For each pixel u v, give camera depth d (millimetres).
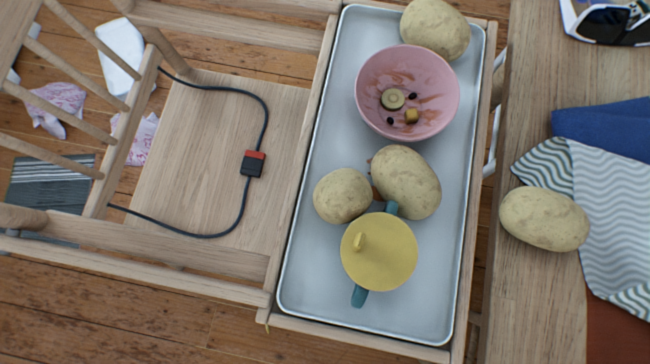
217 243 610
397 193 381
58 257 402
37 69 1335
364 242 335
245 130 662
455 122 460
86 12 1397
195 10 527
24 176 1230
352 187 340
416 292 408
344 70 480
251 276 432
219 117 669
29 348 1094
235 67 1333
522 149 454
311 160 443
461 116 463
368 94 448
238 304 1122
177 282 395
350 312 403
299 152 440
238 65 1334
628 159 415
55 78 1325
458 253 402
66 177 1228
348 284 411
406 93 461
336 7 483
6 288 1139
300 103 675
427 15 429
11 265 1156
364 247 334
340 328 391
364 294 339
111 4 1406
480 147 441
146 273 397
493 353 395
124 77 1270
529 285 413
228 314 1115
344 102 468
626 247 410
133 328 1106
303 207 432
